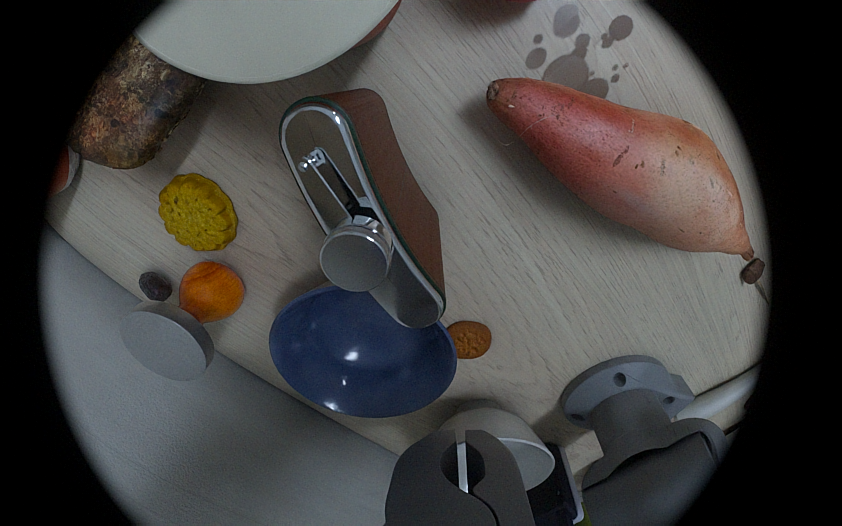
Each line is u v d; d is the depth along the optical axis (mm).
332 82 170
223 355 303
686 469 183
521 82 138
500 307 248
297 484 277
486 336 258
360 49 160
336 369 244
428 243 147
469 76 165
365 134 109
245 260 237
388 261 99
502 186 197
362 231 95
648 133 128
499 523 116
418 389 228
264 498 249
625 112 132
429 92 170
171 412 238
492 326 259
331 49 76
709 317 242
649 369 261
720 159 131
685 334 253
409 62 163
